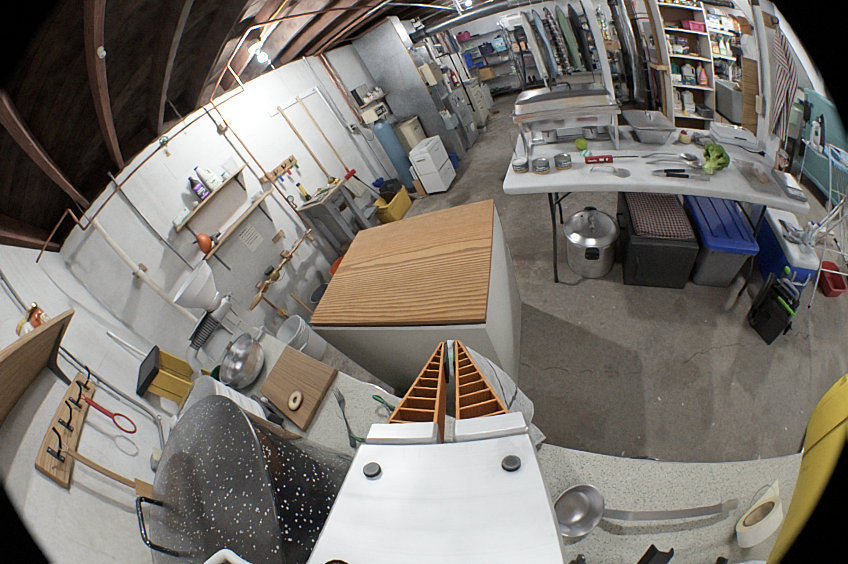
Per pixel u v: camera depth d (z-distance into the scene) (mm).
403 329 850
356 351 1150
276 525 124
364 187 2917
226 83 1484
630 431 810
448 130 3135
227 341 818
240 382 724
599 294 1334
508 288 1143
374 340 984
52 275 429
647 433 754
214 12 587
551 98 947
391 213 2849
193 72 1005
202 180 1485
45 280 347
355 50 2557
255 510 135
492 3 1796
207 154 1544
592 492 240
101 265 938
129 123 826
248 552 104
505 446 73
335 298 1108
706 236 757
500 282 977
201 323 785
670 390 798
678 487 174
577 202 1894
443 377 154
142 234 1211
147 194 1194
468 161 3305
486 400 121
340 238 2822
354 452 486
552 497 283
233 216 1840
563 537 227
